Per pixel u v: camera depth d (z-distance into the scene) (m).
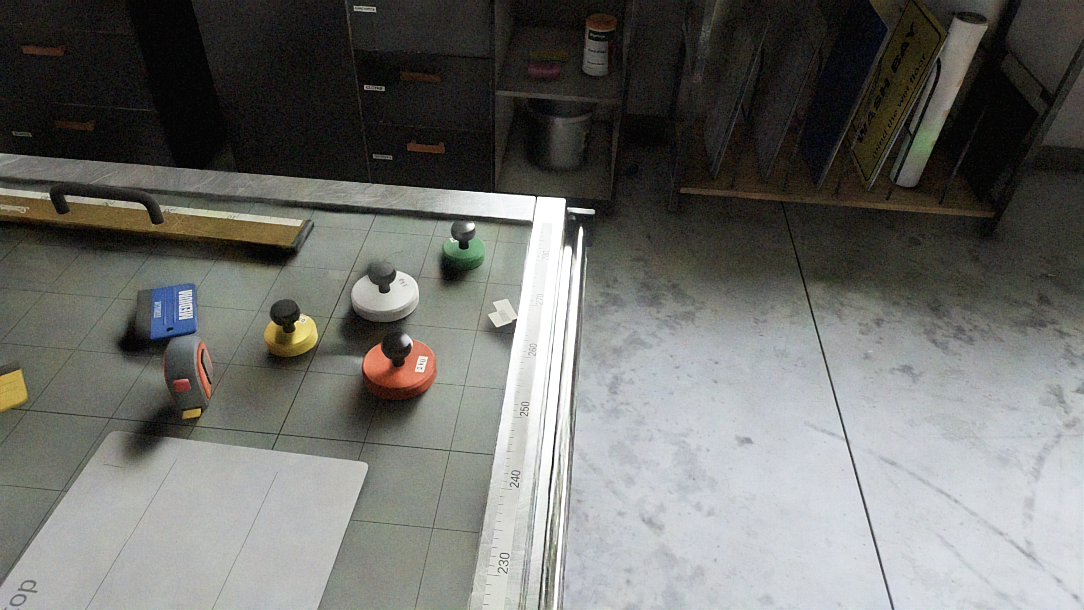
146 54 2.462
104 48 2.419
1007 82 2.677
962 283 2.541
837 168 2.864
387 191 1.226
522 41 2.788
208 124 2.905
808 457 1.967
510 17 2.729
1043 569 1.749
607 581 1.686
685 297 2.431
